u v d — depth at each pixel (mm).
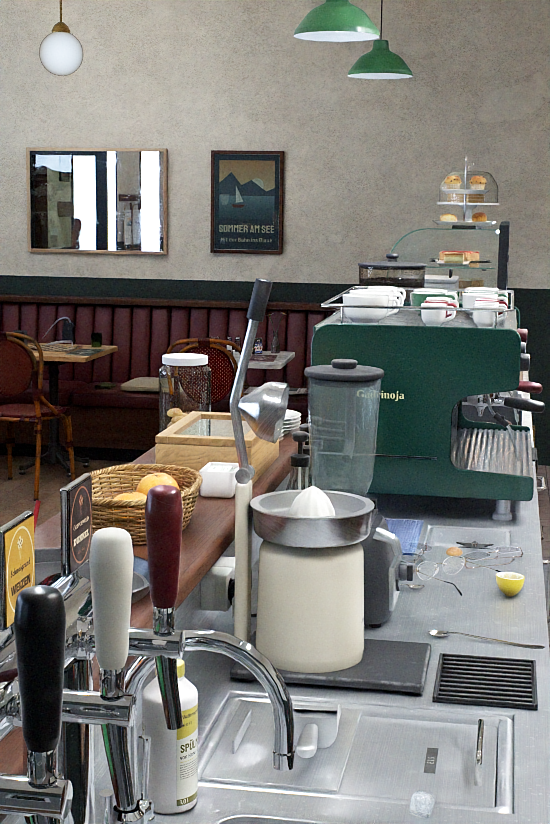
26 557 1055
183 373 6954
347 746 1865
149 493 1109
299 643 2077
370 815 1654
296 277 8421
